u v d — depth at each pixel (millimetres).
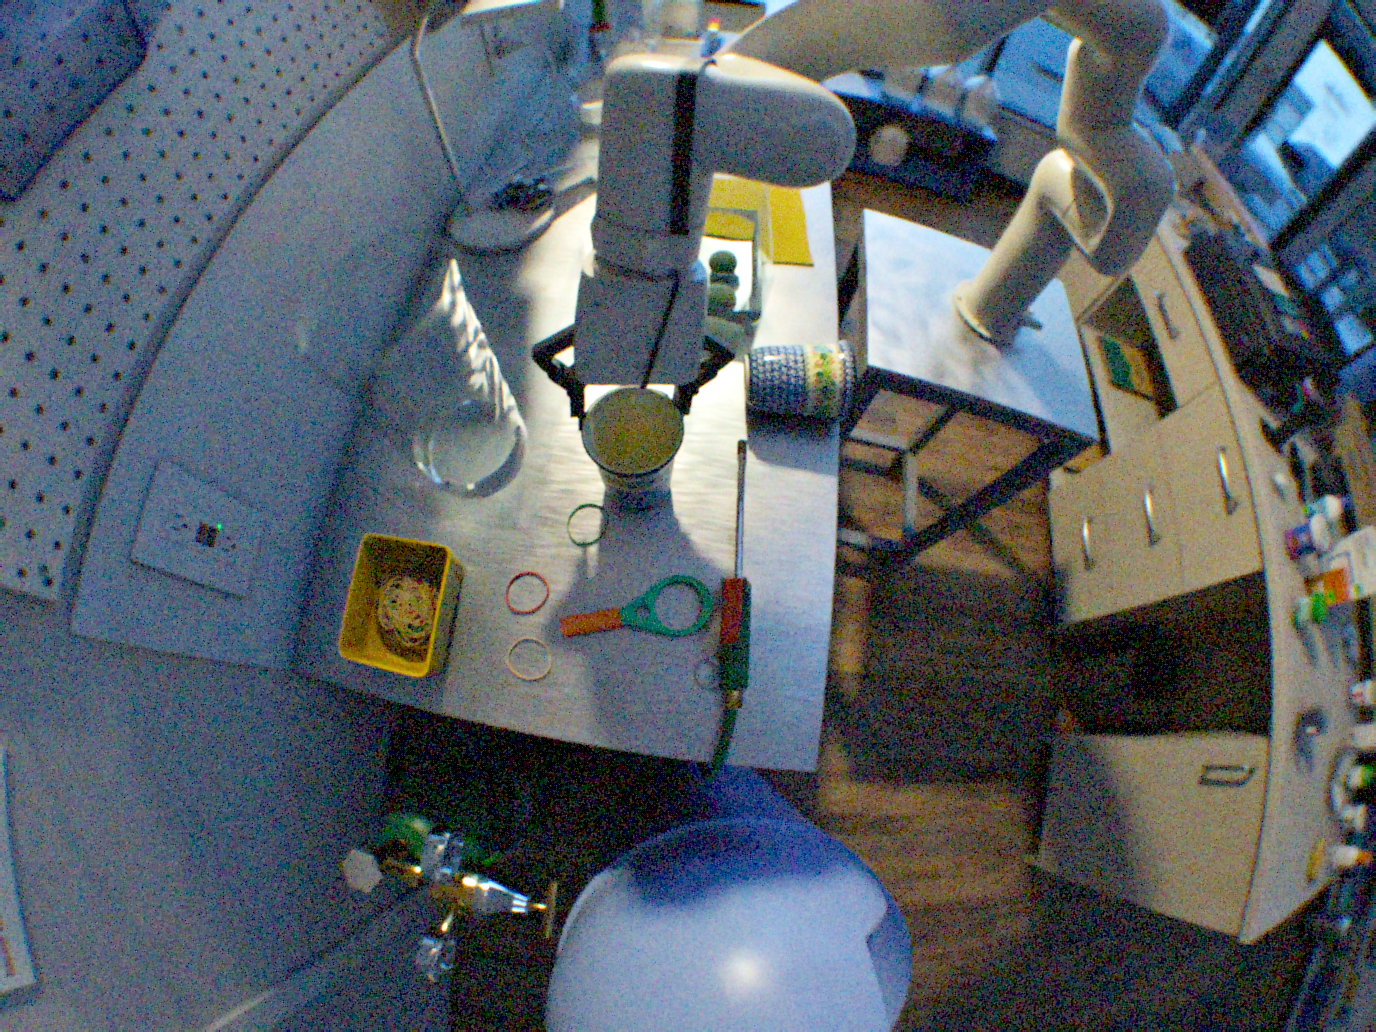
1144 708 1133
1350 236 858
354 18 286
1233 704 910
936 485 1542
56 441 166
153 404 258
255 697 423
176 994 208
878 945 486
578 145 718
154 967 197
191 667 331
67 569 193
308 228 384
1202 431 789
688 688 493
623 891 465
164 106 154
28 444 141
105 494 223
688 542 533
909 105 1570
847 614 1424
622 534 533
